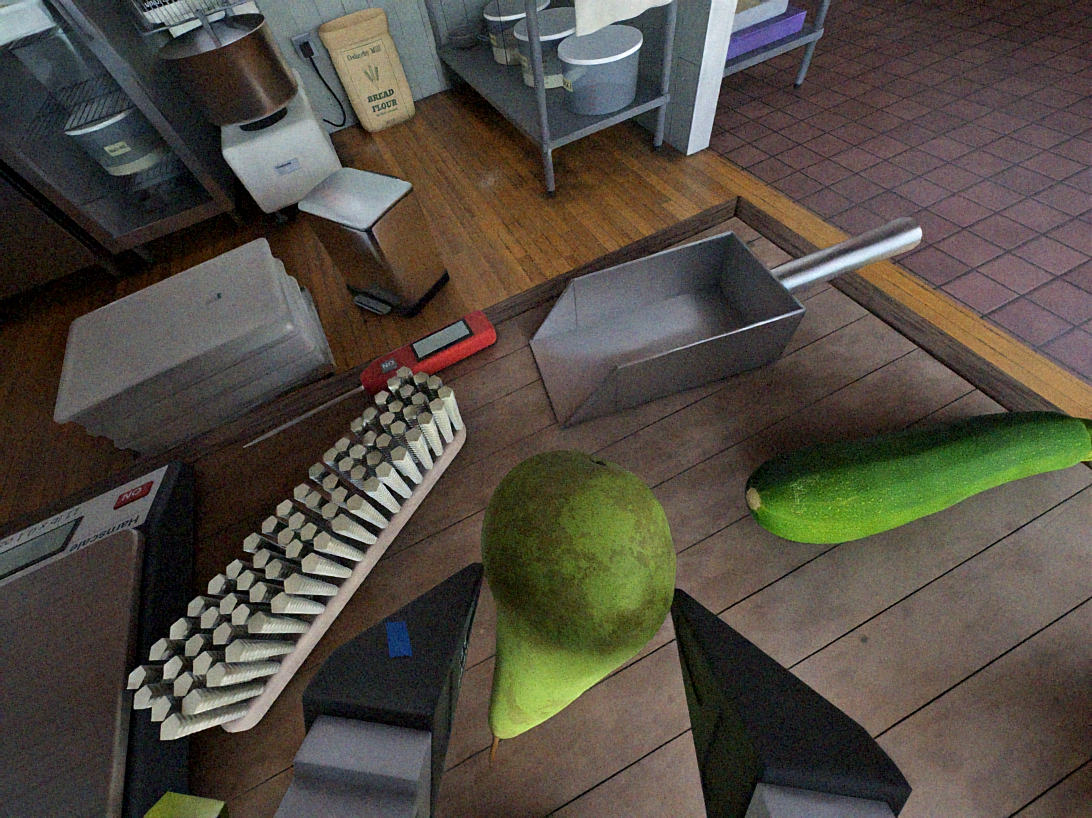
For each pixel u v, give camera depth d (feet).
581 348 1.136
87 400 3.843
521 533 0.369
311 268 6.588
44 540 0.953
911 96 6.604
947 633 0.703
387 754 0.252
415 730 0.266
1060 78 6.268
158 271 7.228
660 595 0.356
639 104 6.140
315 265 6.615
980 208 5.127
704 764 0.328
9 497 5.021
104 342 4.274
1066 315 4.191
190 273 4.718
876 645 0.709
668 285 1.138
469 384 1.141
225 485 1.087
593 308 1.135
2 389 6.145
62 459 5.220
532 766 0.693
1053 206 4.968
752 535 0.830
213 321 4.186
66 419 3.769
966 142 5.819
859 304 1.093
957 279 4.621
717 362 0.961
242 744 0.772
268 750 0.761
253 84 5.902
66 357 4.227
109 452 5.163
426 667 0.299
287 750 0.757
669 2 4.888
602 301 1.122
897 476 0.699
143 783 0.666
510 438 1.032
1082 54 6.508
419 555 0.911
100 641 0.744
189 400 4.275
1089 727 0.620
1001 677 0.664
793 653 0.720
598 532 0.353
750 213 1.337
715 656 0.343
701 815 0.633
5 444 5.518
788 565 0.793
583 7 4.560
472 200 6.922
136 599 0.791
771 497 0.718
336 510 0.777
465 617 0.365
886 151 5.977
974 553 0.758
